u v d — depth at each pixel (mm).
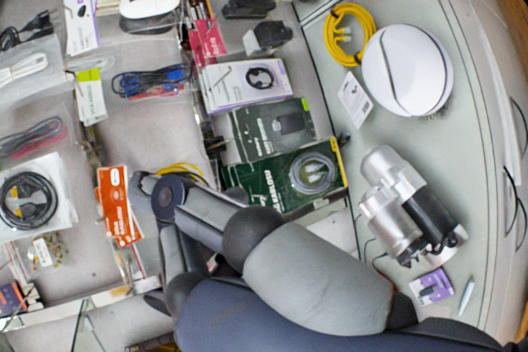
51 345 414
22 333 383
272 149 470
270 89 558
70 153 465
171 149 557
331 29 550
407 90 343
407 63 325
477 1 450
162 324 537
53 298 433
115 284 489
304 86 703
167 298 79
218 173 578
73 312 427
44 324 414
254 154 455
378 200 434
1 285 353
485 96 352
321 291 61
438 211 422
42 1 403
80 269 467
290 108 494
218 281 77
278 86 568
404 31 325
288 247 71
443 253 394
